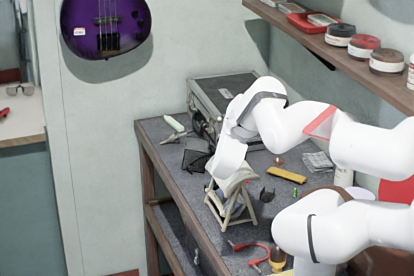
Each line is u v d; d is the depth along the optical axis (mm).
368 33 1774
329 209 1260
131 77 2303
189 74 2381
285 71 2345
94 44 2060
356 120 1815
